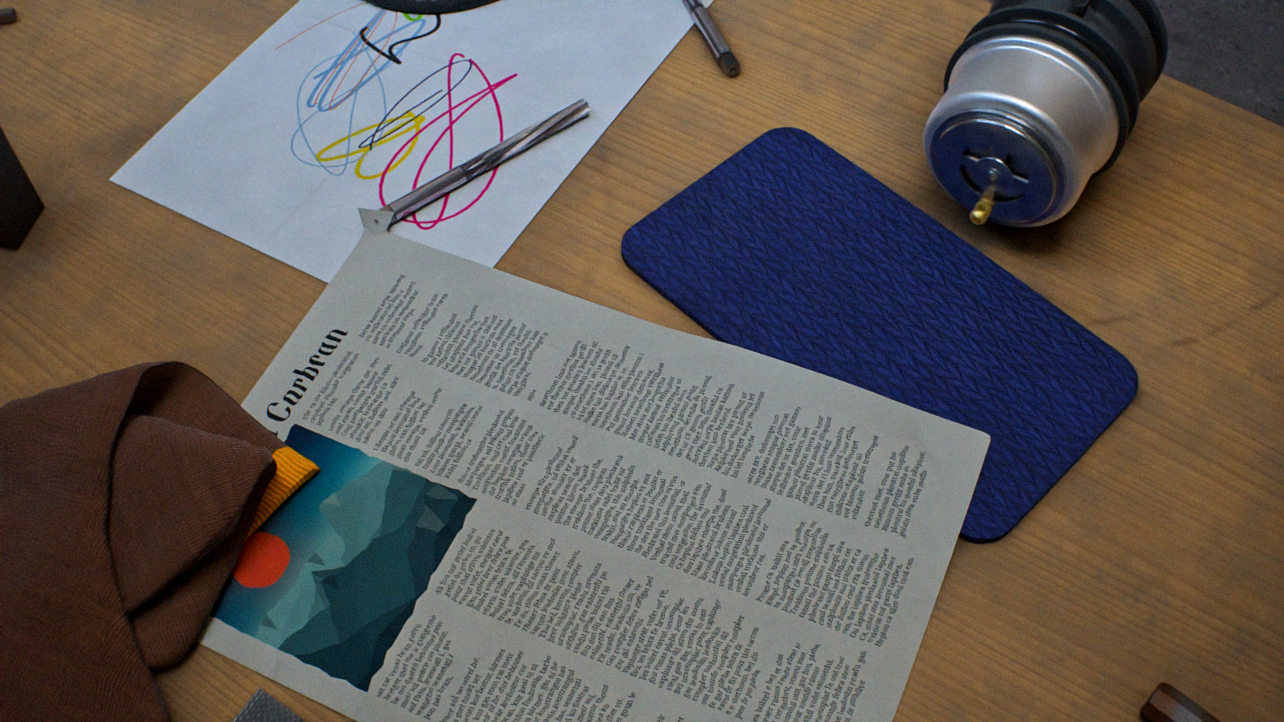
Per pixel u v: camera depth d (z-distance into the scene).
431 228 0.568
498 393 0.514
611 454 0.496
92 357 0.530
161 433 0.468
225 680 0.443
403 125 0.607
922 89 0.618
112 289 0.552
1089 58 0.506
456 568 0.468
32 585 0.438
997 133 0.504
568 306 0.540
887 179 0.582
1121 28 0.535
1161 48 0.551
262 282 0.552
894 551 0.468
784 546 0.472
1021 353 0.517
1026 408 0.501
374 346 0.529
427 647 0.450
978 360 0.515
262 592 0.463
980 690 0.437
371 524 0.480
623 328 0.532
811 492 0.484
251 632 0.454
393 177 0.587
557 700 0.438
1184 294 0.540
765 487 0.487
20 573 0.444
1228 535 0.470
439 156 0.594
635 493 0.486
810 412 0.501
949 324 0.526
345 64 0.636
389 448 0.500
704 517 0.480
